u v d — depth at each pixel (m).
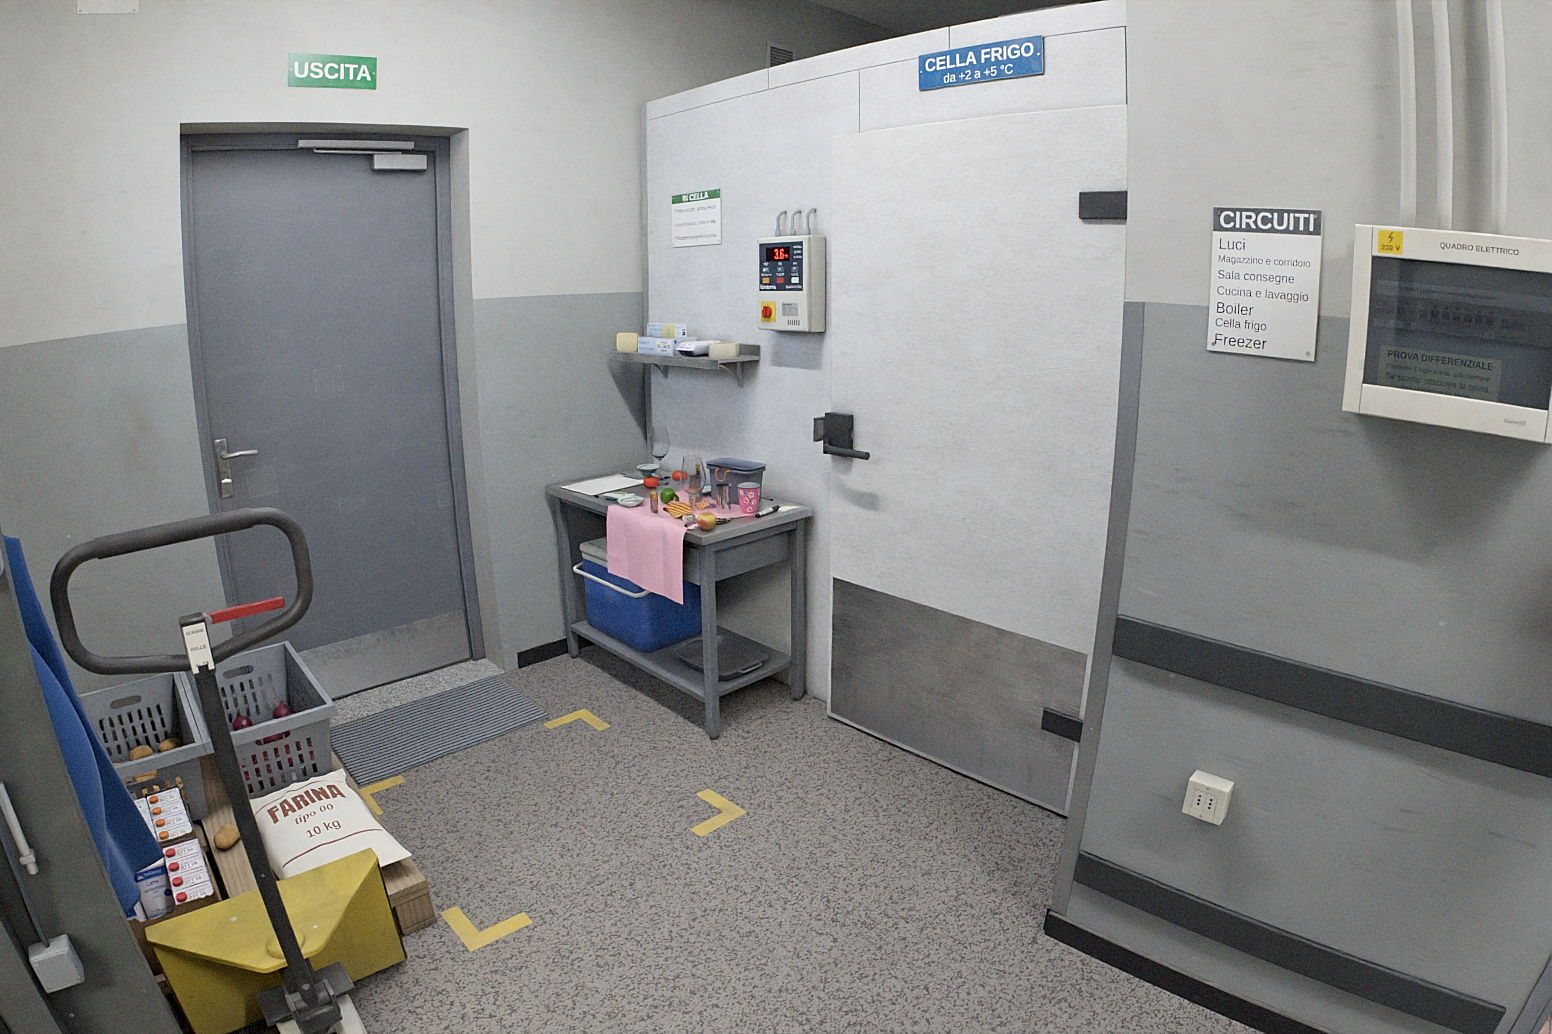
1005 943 1.851
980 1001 1.672
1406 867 1.244
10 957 0.792
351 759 2.585
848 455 2.568
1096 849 1.746
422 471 3.125
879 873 2.139
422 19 2.549
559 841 2.254
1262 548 1.393
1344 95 1.127
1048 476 2.199
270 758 2.089
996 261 2.184
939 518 2.484
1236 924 1.498
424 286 2.988
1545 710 1.046
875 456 2.616
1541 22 0.861
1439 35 0.960
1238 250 1.322
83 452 2.056
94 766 1.114
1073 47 1.967
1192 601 1.509
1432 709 1.182
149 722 2.236
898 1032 1.597
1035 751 2.373
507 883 2.058
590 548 3.286
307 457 2.782
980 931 1.899
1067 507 2.174
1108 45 1.899
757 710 3.050
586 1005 1.660
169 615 2.326
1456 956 1.171
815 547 3.003
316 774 2.210
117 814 1.244
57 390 1.966
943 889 2.064
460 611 3.344
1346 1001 1.339
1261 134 1.246
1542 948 1.045
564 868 2.137
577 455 3.400
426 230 2.945
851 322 2.583
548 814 2.381
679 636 3.250
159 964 1.279
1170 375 1.466
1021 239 2.117
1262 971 1.476
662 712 3.027
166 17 1.941
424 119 2.653
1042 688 2.323
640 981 1.744
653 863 2.177
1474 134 0.991
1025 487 2.256
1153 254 1.441
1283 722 1.404
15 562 1.068
